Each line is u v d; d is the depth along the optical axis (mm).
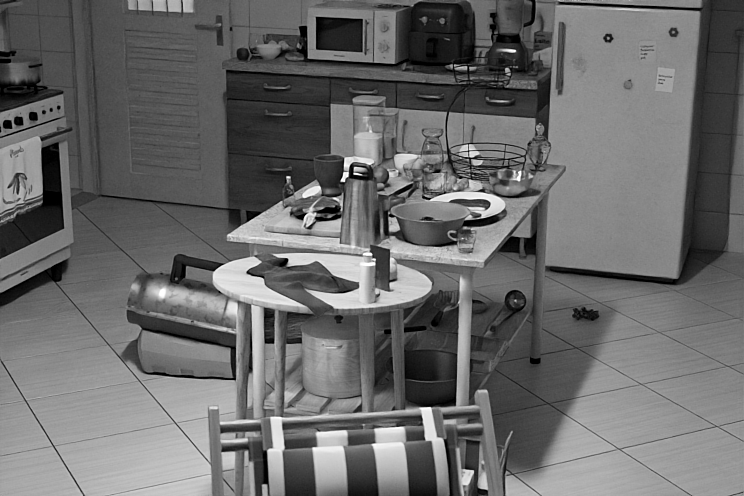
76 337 5241
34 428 4402
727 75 6282
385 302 3380
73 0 7186
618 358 5098
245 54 6452
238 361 3542
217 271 3614
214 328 4720
